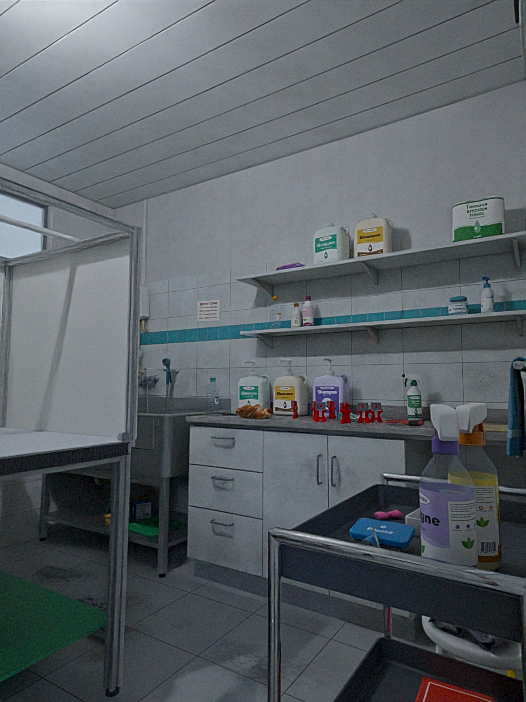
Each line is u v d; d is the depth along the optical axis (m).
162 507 2.599
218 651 1.866
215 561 2.437
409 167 2.579
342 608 2.115
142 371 3.610
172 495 3.348
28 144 2.911
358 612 2.074
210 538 2.465
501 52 2.111
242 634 1.990
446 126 2.487
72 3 1.853
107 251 1.874
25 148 2.960
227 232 3.256
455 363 2.365
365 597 0.584
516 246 2.092
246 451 2.380
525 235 2.017
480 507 0.673
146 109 2.530
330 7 1.858
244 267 3.140
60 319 2.019
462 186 2.419
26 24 1.963
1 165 3.168
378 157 2.682
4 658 1.433
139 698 1.595
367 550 0.565
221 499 2.445
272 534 0.636
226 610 2.198
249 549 2.328
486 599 0.509
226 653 1.852
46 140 2.861
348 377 2.558
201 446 2.544
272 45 2.058
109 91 2.383
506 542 0.798
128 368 1.716
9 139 2.857
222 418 2.454
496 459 2.235
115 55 2.129
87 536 3.271
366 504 0.981
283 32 1.985
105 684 1.616
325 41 2.035
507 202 2.299
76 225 3.638
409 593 0.554
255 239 3.119
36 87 2.363
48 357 2.048
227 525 2.366
